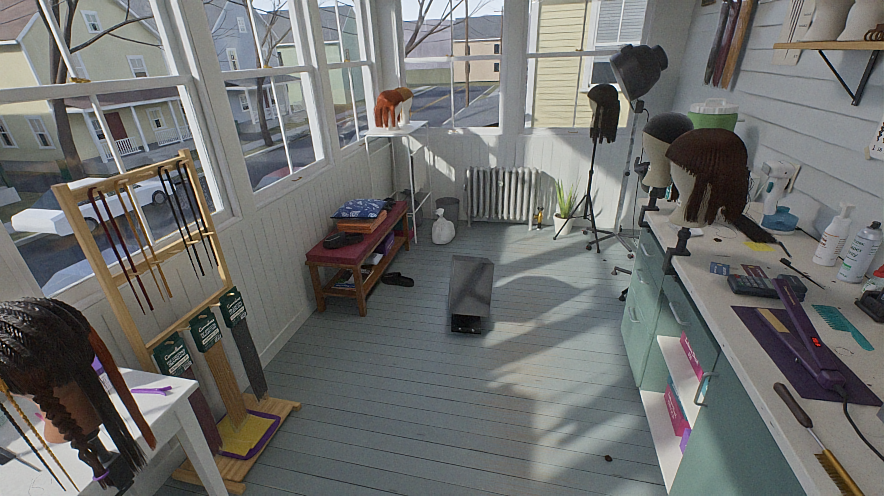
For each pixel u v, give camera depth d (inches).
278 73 90.13
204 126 71.20
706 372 43.97
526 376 83.76
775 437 30.68
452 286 92.30
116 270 57.81
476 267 91.92
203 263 71.00
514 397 78.86
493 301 109.10
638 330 75.32
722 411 41.91
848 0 50.01
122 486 37.63
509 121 141.17
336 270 120.32
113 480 36.83
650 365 70.94
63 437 32.45
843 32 47.33
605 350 89.89
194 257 69.19
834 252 50.17
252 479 65.66
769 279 46.77
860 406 31.80
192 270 68.78
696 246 57.54
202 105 69.99
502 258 131.22
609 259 127.70
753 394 33.98
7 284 44.58
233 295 65.75
